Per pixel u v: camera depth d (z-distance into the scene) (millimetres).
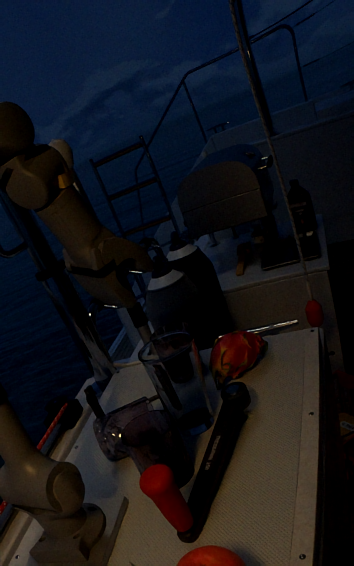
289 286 1584
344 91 2876
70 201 556
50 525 628
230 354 745
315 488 551
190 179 1501
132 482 725
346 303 2404
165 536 612
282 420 665
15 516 836
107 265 626
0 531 796
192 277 1446
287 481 579
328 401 771
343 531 907
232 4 770
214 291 1494
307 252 1616
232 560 453
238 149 1576
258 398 728
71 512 592
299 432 631
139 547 620
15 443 556
